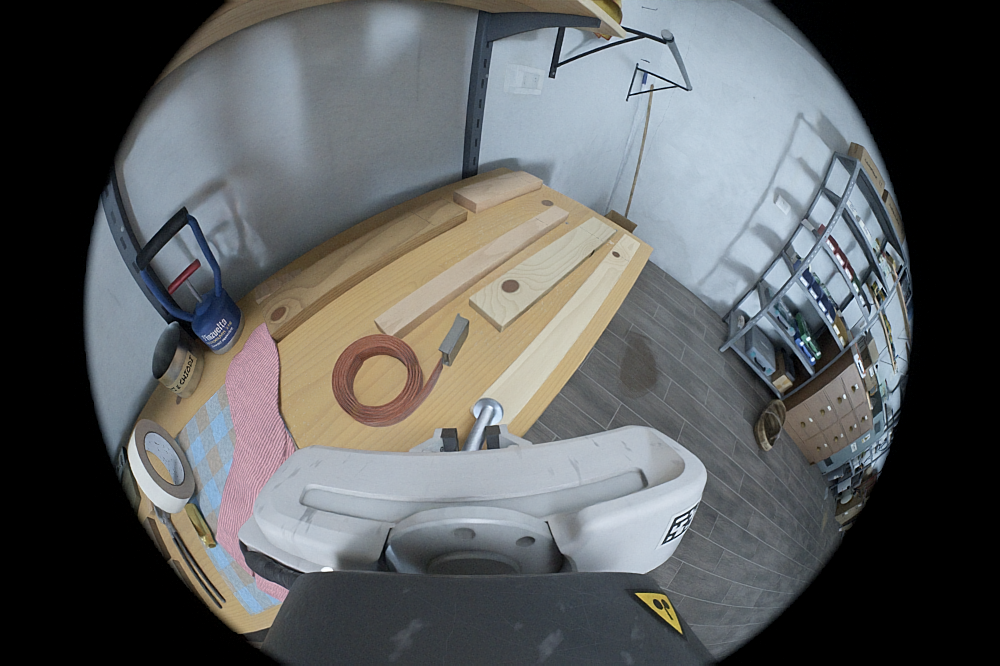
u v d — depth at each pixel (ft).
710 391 4.071
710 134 3.364
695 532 2.338
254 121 0.569
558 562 0.196
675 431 3.536
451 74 1.201
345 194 1.302
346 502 0.240
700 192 4.363
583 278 1.349
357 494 0.259
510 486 0.291
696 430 3.546
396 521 0.223
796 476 2.459
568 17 0.696
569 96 2.178
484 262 1.225
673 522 0.178
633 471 0.289
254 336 0.857
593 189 4.665
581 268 1.397
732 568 1.543
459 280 1.136
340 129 0.991
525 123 2.058
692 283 5.760
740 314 4.995
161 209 0.330
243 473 0.486
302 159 0.935
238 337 0.832
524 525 0.192
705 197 4.336
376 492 0.265
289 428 0.691
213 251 0.746
